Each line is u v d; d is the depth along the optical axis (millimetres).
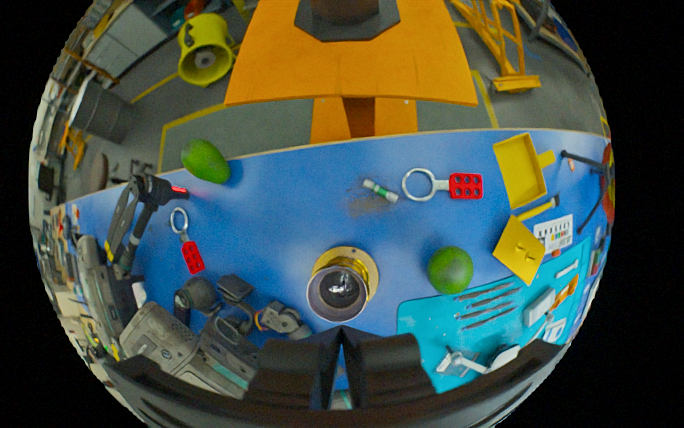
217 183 370
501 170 298
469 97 289
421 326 287
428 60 311
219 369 175
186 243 384
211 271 373
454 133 325
